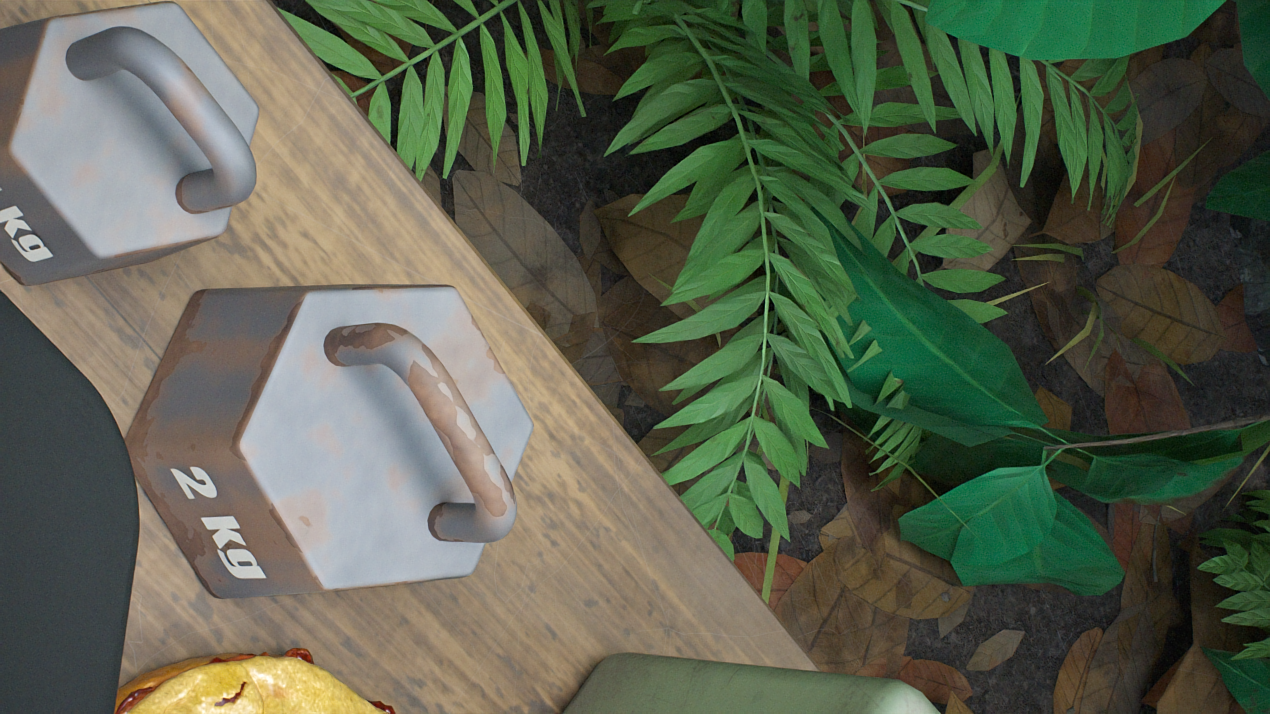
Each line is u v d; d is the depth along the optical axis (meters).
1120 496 1.671
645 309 1.618
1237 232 1.912
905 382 1.550
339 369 0.562
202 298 0.597
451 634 0.640
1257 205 1.754
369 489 0.565
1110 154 1.582
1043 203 1.811
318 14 1.502
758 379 1.377
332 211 0.626
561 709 0.657
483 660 0.645
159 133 0.552
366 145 0.632
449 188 1.546
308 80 0.624
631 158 1.621
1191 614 1.879
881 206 1.732
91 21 0.545
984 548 1.657
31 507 0.093
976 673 1.762
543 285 1.578
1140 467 1.618
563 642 0.658
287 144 0.620
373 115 1.393
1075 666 1.810
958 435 1.563
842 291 1.465
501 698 0.647
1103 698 1.823
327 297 0.561
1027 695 1.787
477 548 0.579
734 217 1.373
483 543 0.580
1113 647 1.830
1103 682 1.823
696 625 0.682
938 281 1.541
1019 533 1.632
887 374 1.544
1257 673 1.741
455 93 1.420
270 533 0.560
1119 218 1.850
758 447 1.596
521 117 1.444
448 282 0.644
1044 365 1.808
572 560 0.661
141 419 0.591
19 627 0.090
